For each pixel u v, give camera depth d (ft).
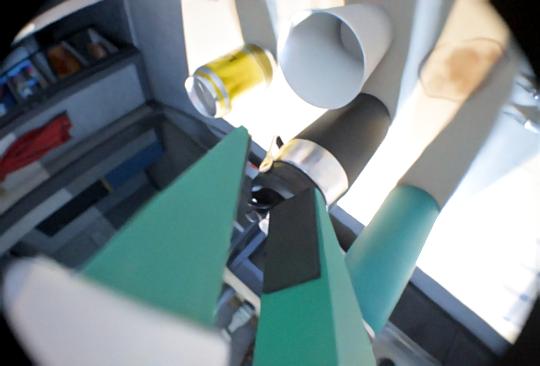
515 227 0.816
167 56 6.239
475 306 1.206
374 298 0.757
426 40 0.675
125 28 6.721
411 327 4.964
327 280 0.200
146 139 9.680
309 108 1.151
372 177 1.164
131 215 16.535
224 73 0.924
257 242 5.074
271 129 1.433
